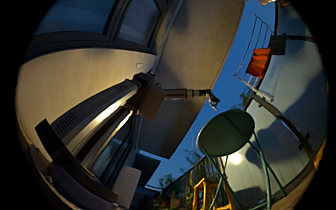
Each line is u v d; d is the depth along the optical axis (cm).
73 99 39.9
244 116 60.5
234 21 147.3
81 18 29.5
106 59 59.5
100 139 43.3
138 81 72.2
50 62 14.1
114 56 67.6
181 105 280.0
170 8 135.7
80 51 31.6
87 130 24.9
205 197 47.1
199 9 149.8
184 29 183.9
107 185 156.9
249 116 59.9
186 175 170.2
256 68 55.9
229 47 187.6
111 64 69.0
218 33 175.6
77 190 8.4
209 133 70.8
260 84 79.7
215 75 228.5
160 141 361.0
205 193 50.3
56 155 8.8
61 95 28.7
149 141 369.4
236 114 60.6
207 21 164.5
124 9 53.0
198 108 278.1
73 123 19.4
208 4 136.7
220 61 209.6
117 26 62.4
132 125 273.9
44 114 16.8
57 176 6.2
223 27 164.4
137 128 303.9
